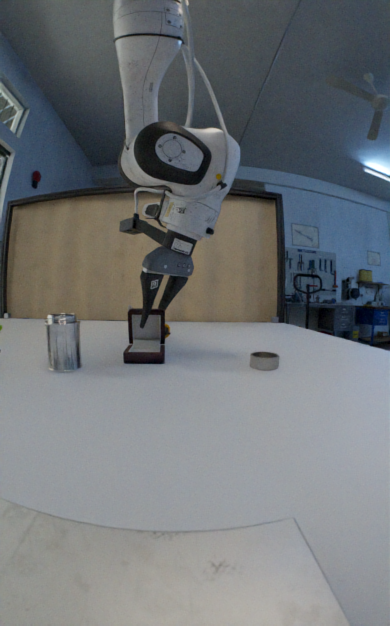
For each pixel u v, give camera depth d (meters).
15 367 0.296
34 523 0.060
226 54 1.385
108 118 2.390
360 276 3.923
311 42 1.014
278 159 3.380
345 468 0.112
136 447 0.152
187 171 0.281
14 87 1.180
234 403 0.232
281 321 1.027
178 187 0.322
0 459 0.106
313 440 0.152
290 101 1.954
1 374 0.259
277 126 2.504
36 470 0.108
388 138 2.012
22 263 0.981
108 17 0.853
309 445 0.147
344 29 0.720
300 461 0.130
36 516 0.065
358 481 0.097
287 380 0.294
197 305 1.034
